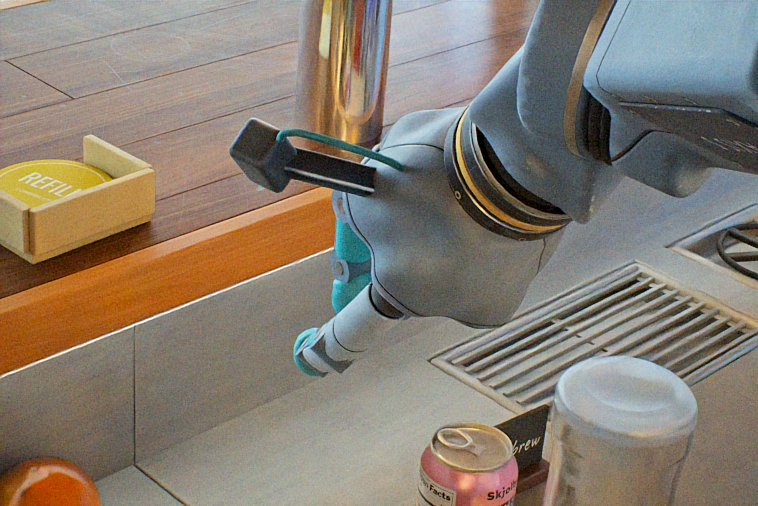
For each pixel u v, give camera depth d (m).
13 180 1.110
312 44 1.236
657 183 0.496
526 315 1.407
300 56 1.255
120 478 1.147
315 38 1.232
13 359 1.009
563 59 0.484
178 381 1.165
